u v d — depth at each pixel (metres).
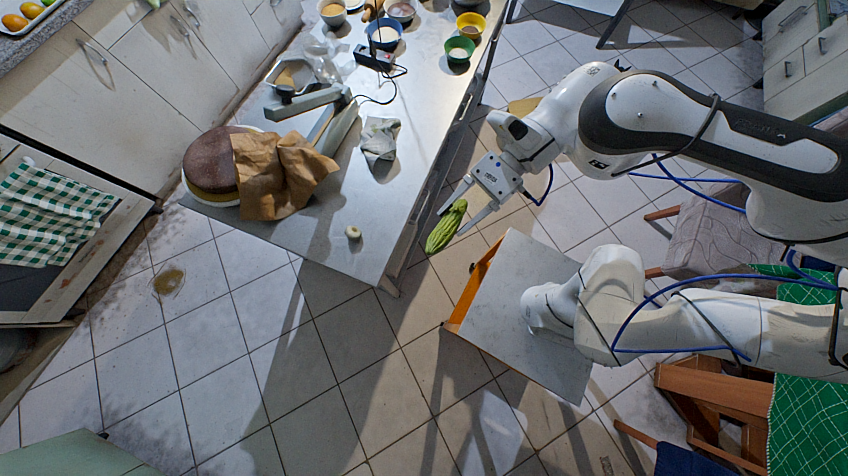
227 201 0.747
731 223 1.244
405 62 1.028
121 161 1.453
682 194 1.806
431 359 1.469
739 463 1.120
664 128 0.284
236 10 1.724
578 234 1.710
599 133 0.313
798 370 0.367
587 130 0.324
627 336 0.478
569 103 0.395
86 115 1.267
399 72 1.011
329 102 0.795
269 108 0.609
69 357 1.463
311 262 1.642
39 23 1.061
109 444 1.242
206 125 1.810
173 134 1.642
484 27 1.044
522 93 2.085
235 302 1.563
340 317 1.538
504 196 0.438
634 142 0.298
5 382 1.409
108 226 1.454
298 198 0.815
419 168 0.876
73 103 1.215
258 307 1.554
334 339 1.500
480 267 1.416
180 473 1.300
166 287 1.588
